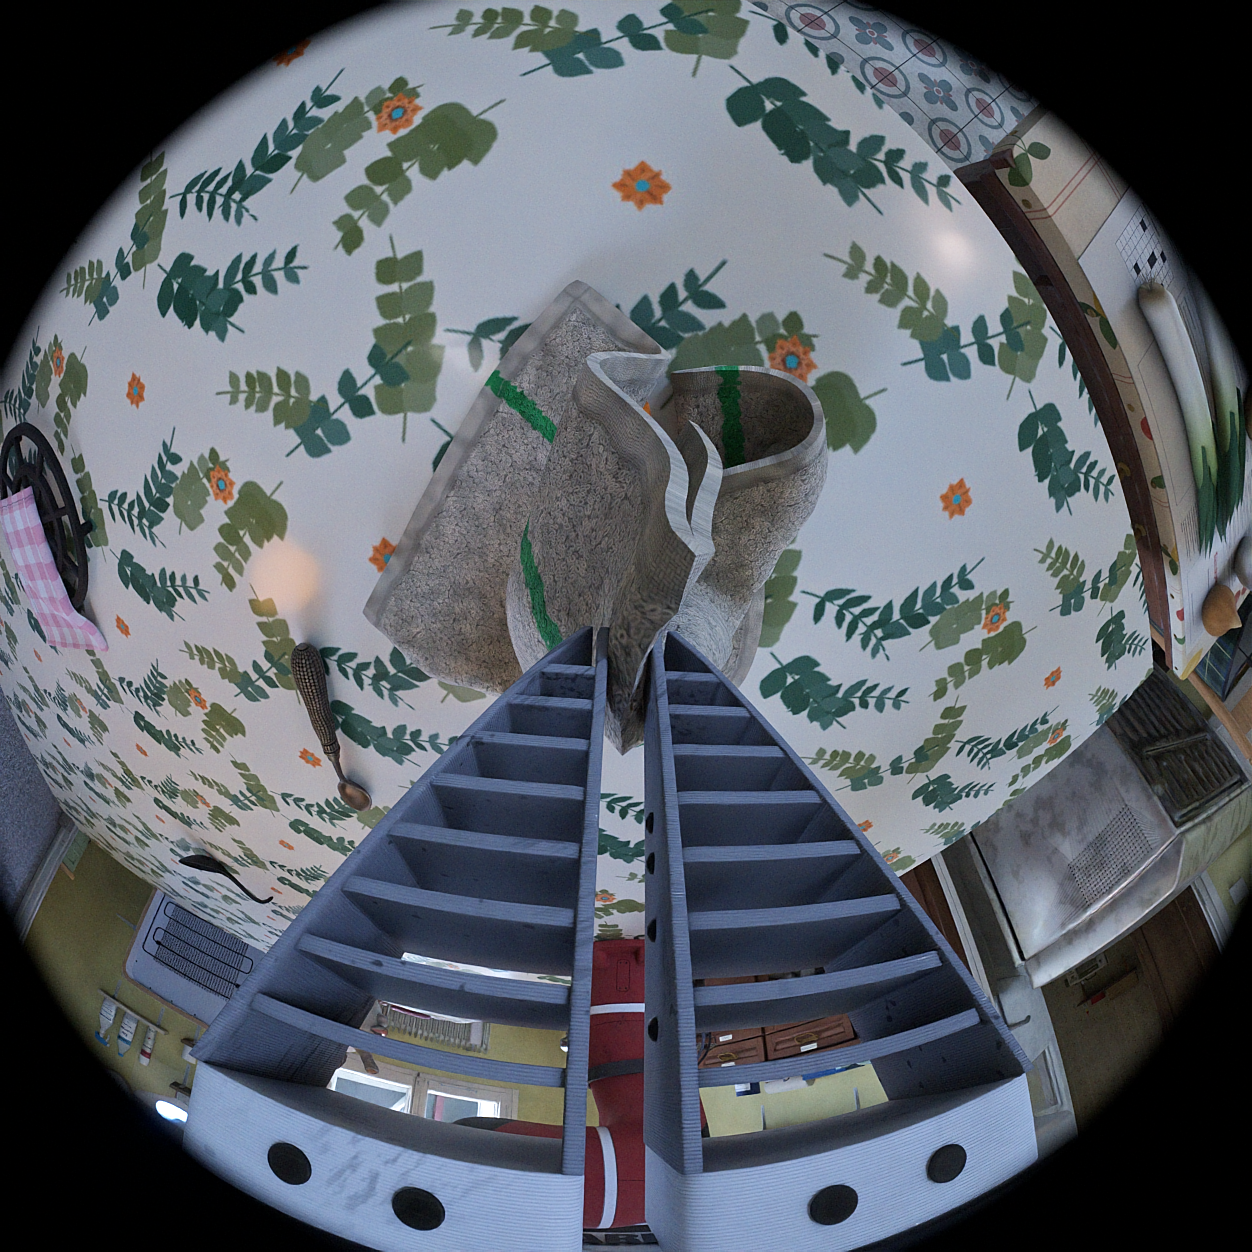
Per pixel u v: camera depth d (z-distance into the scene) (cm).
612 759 32.8
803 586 25.0
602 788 34.7
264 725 31.9
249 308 15.3
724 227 15.0
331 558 23.8
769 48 8.9
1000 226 22.1
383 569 24.3
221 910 68.9
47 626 25.5
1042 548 23.0
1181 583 28.1
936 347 17.2
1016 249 24.1
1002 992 87.5
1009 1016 80.1
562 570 12.3
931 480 21.2
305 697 27.0
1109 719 74.6
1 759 33.8
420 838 5.0
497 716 7.0
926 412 19.2
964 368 17.6
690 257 15.9
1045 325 15.2
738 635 26.1
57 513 18.0
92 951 99.0
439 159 12.6
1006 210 16.5
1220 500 19.7
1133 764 60.4
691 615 17.9
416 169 12.7
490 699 29.6
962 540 23.1
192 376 16.7
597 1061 44.1
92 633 25.2
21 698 34.0
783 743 6.8
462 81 10.1
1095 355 20.8
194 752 35.1
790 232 14.9
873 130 11.1
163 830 48.5
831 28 34.3
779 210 14.3
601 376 11.2
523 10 7.6
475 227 14.8
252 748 33.8
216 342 16.0
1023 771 36.6
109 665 28.8
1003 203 16.1
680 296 16.9
